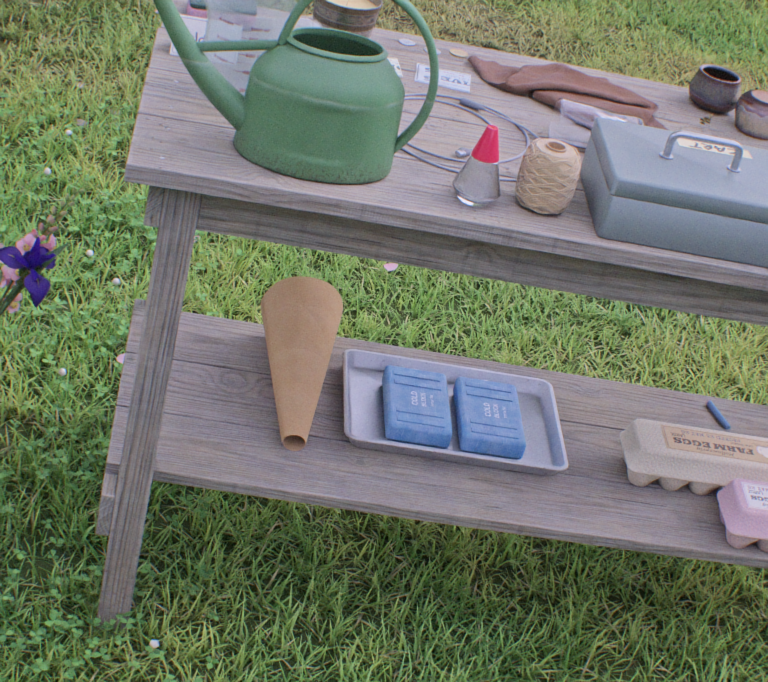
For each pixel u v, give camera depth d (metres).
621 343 3.452
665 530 2.488
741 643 2.704
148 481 2.306
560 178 2.102
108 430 2.822
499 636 2.633
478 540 2.801
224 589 2.573
